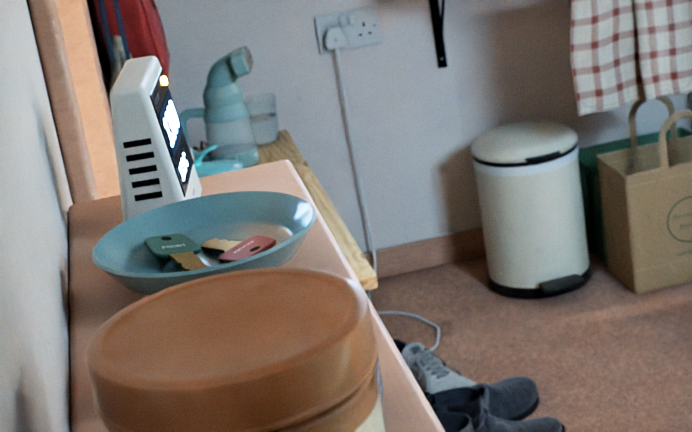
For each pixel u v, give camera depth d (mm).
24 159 603
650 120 3516
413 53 3348
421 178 3445
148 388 382
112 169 1895
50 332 556
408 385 534
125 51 2092
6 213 486
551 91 3443
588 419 2659
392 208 3453
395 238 3478
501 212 3181
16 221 514
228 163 2705
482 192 3216
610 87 2923
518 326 3100
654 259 3140
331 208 2495
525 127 3206
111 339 419
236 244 671
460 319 3184
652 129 3524
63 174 853
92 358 406
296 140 3356
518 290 3228
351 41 3301
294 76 3309
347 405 396
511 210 3164
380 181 3427
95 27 2346
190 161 793
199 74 3265
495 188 3169
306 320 409
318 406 387
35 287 534
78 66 1845
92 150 1882
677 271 3161
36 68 806
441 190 3464
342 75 3331
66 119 864
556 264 3197
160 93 757
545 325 3083
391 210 3455
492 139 3191
